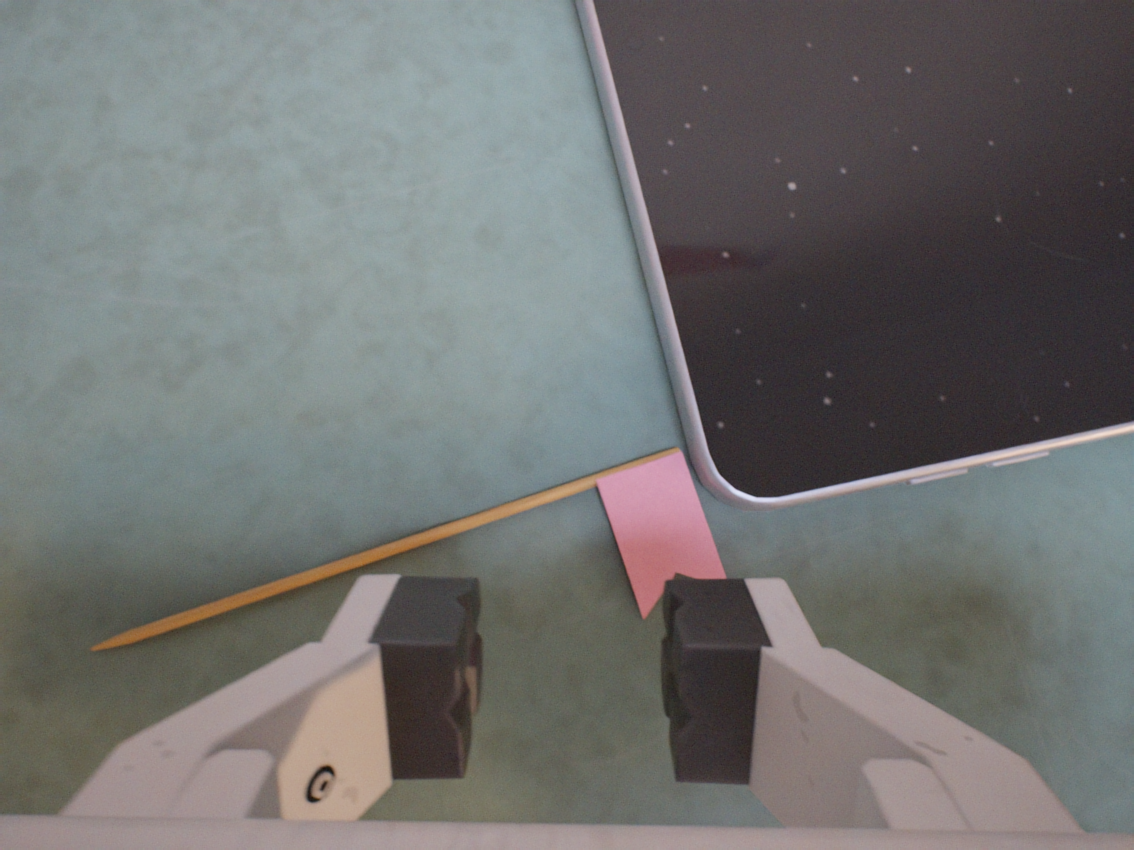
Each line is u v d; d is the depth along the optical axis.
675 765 0.082
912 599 0.124
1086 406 0.124
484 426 0.127
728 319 0.125
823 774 0.070
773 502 0.119
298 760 0.069
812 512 0.126
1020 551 0.126
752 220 0.129
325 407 0.127
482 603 0.121
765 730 0.077
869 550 0.125
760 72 0.136
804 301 0.126
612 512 0.122
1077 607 0.124
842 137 0.133
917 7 0.140
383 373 0.128
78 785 0.112
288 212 0.134
